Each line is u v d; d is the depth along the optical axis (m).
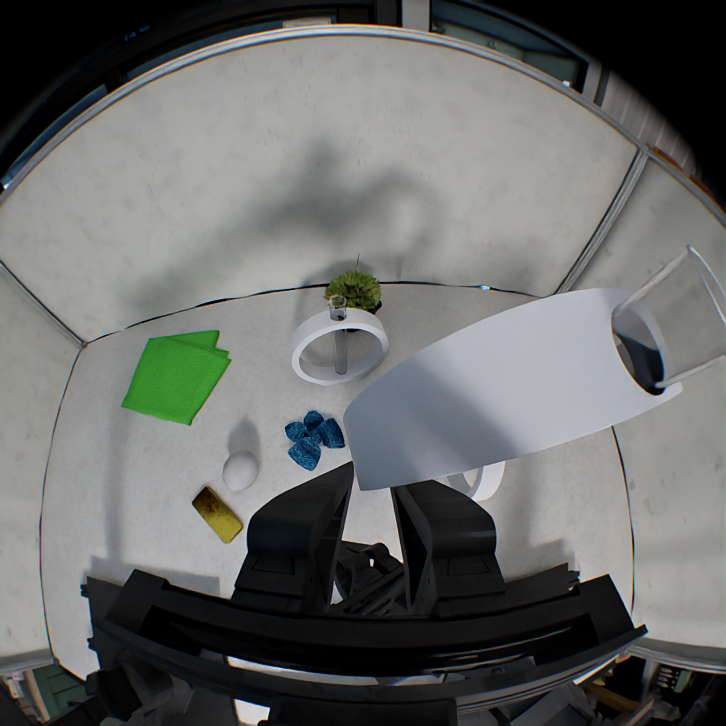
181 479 0.507
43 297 0.425
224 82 0.143
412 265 0.604
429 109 0.216
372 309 0.541
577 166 0.219
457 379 0.063
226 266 0.556
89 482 0.512
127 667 0.276
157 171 0.279
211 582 0.440
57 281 0.408
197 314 0.656
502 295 0.640
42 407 0.523
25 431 0.450
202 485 0.501
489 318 0.056
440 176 0.357
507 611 0.052
